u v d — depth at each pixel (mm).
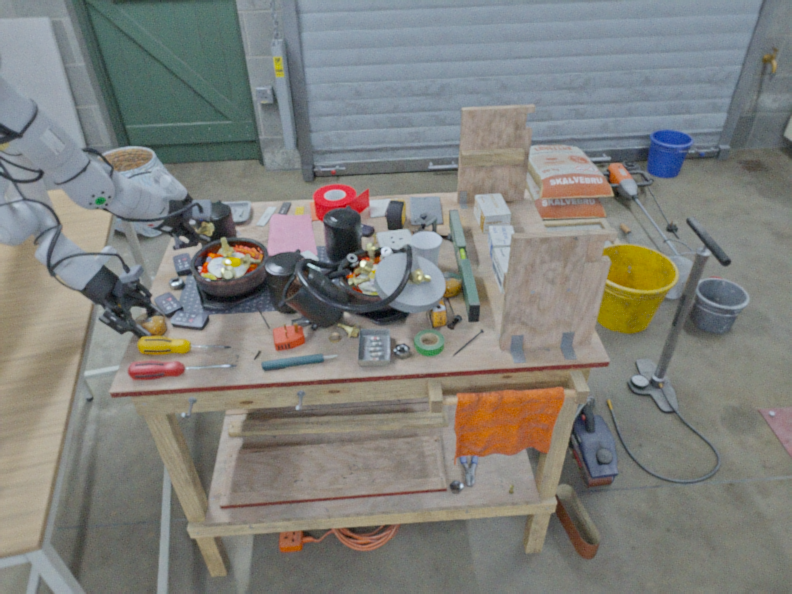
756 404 2163
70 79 3235
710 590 1655
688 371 2295
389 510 1532
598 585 1672
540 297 1179
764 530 1788
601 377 2280
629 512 1843
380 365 1226
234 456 1649
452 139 3500
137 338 1312
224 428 1748
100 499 1916
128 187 1109
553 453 1459
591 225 3108
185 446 1408
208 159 3753
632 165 3580
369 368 1227
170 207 1204
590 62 3293
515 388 1279
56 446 1041
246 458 1643
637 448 2025
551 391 1223
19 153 1452
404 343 1259
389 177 3561
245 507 1547
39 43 3061
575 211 3140
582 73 3322
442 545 1773
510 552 1752
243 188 3493
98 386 2298
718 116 3519
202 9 3225
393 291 1224
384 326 1326
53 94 3181
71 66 3195
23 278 1425
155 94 3485
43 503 955
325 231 1470
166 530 1685
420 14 3094
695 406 2161
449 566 1723
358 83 3276
